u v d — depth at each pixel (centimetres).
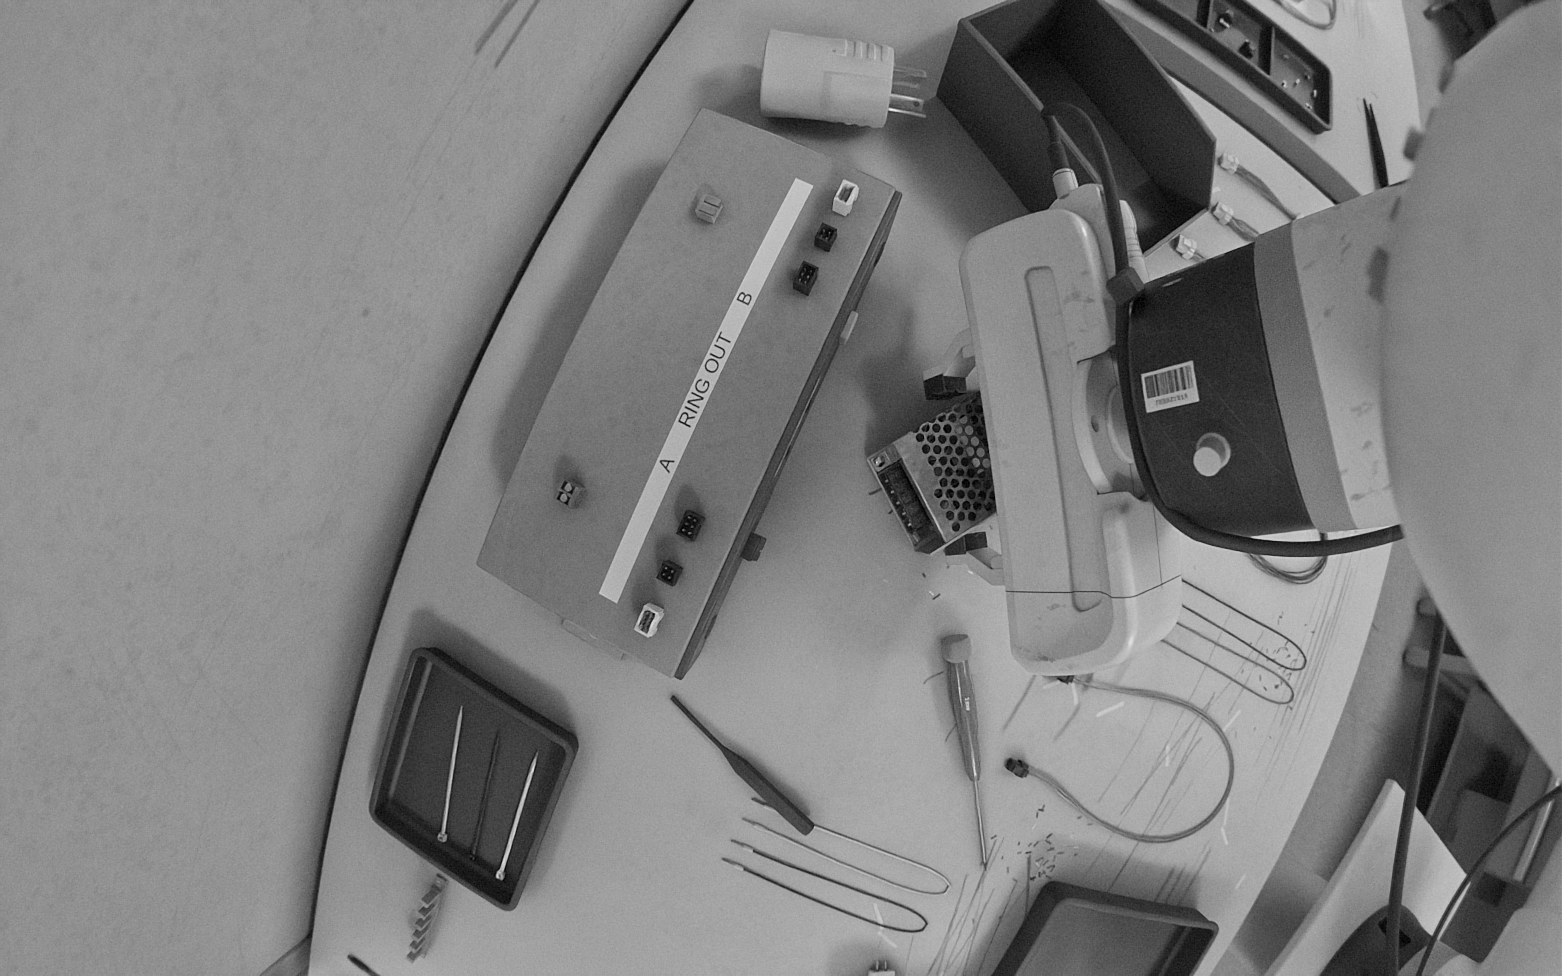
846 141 36.6
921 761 34.4
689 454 29.4
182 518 17.8
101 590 13.8
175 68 10.2
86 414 11.8
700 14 37.2
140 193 11.1
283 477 23.8
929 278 36.1
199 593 19.7
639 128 36.6
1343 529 15.5
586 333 29.7
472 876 32.7
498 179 30.9
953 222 36.3
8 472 8.7
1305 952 30.6
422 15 19.3
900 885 34.0
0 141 5.1
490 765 33.7
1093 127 20.4
